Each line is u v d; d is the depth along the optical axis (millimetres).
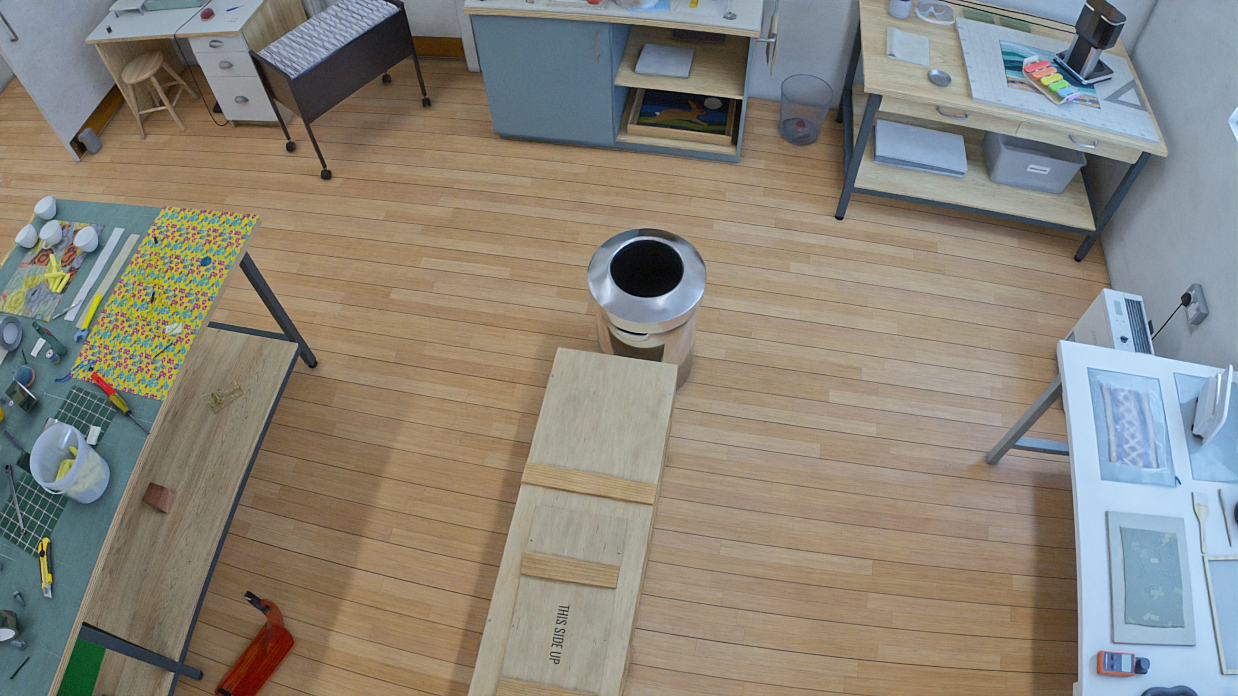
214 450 2748
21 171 4064
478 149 3889
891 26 3063
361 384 3149
